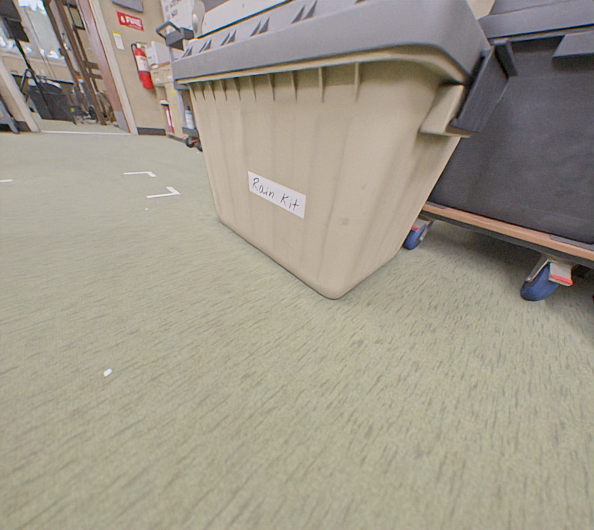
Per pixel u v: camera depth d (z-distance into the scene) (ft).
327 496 0.732
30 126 7.764
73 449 0.778
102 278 1.554
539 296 1.626
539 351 1.331
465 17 0.631
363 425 0.917
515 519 0.724
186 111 7.152
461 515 0.721
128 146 6.843
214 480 0.742
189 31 5.441
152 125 10.111
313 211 1.318
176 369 1.050
